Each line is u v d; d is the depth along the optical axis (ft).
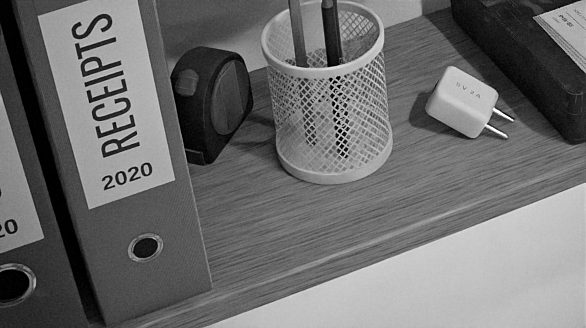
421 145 3.055
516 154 3.003
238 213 2.916
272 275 2.755
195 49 3.059
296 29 2.868
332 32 2.806
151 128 2.440
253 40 3.309
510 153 3.007
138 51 2.338
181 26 3.196
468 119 3.011
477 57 3.309
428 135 3.081
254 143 3.107
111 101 2.370
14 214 2.412
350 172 2.950
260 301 2.767
